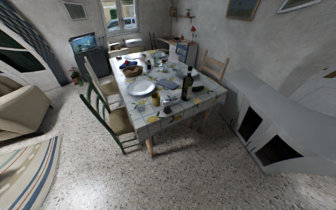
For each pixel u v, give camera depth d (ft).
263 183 3.108
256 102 2.940
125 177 3.513
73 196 2.829
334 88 2.977
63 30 6.114
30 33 5.398
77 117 5.558
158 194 3.138
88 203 2.730
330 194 3.026
